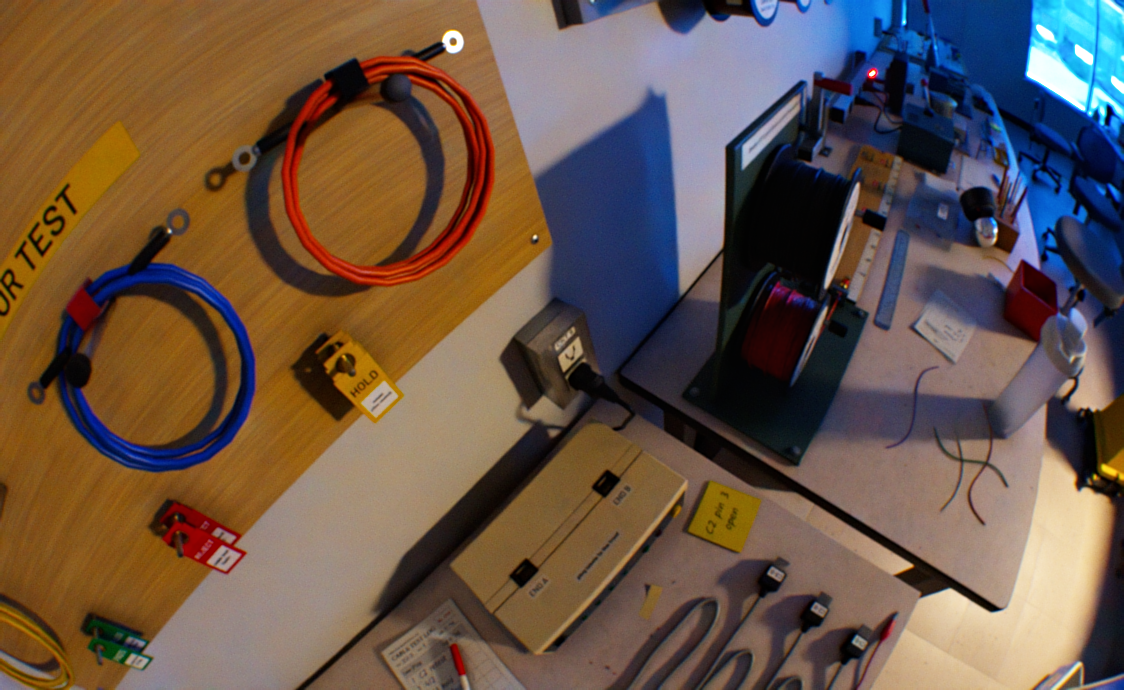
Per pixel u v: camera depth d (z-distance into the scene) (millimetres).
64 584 136
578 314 464
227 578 299
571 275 495
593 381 485
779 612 399
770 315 495
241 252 214
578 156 415
